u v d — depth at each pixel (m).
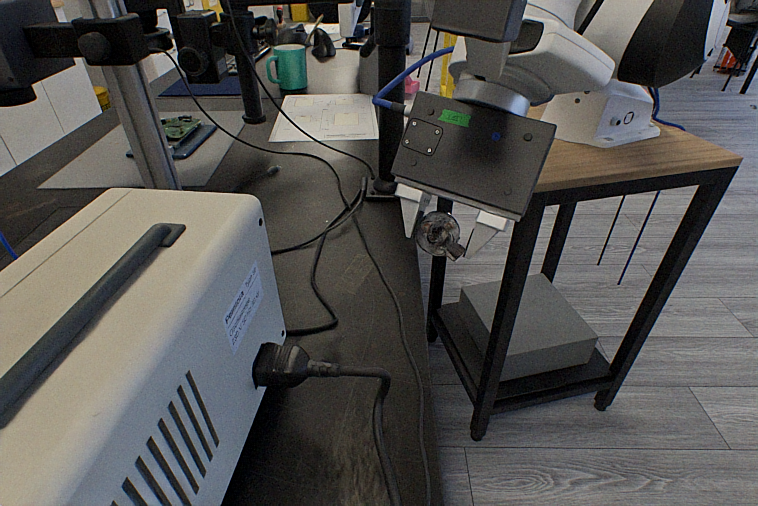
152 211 0.289
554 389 1.080
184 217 0.282
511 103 0.339
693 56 0.348
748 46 3.710
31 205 0.628
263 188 0.664
